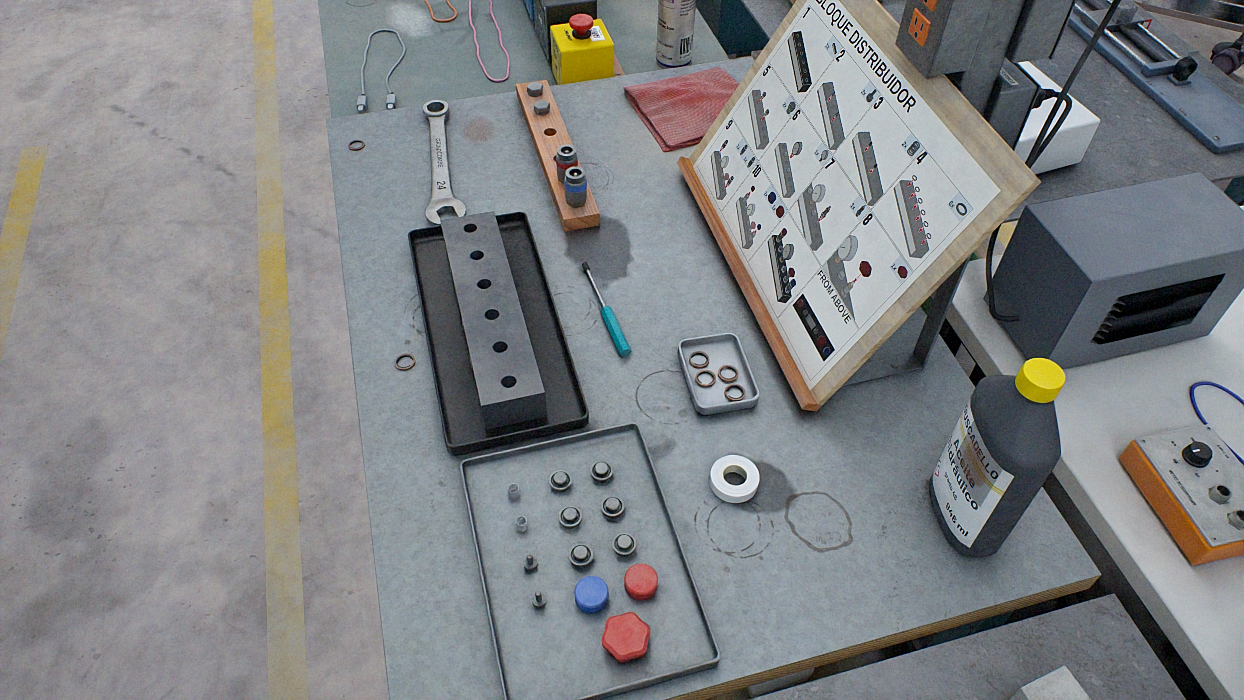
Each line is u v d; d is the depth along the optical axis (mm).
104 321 2253
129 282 2343
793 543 921
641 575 877
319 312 2283
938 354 1090
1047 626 867
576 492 953
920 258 924
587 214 1215
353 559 1839
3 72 2960
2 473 1960
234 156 2690
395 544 914
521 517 919
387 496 950
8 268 2369
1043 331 1050
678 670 818
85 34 3119
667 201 1268
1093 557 1119
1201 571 918
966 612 875
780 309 1087
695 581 892
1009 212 853
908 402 1042
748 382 1050
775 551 915
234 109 2845
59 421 2052
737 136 1212
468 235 1144
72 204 2539
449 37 1652
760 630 860
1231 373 1090
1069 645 855
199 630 1737
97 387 2117
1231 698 837
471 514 920
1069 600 1566
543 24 1559
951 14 888
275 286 2340
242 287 2337
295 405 2091
